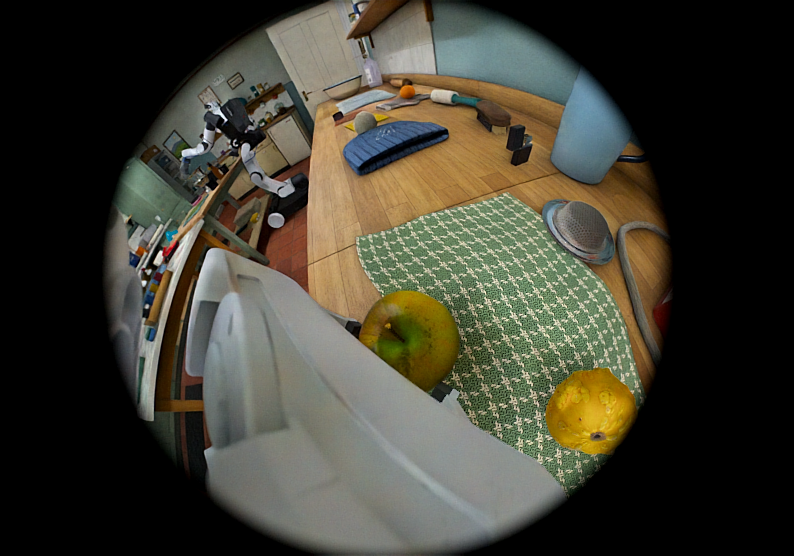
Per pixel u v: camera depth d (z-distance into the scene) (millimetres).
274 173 2818
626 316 103
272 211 1774
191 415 1071
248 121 1107
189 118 1583
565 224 155
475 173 247
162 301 586
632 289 104
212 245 1040
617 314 107
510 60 260
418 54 554
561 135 171
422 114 426
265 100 2007
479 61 345
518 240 178
